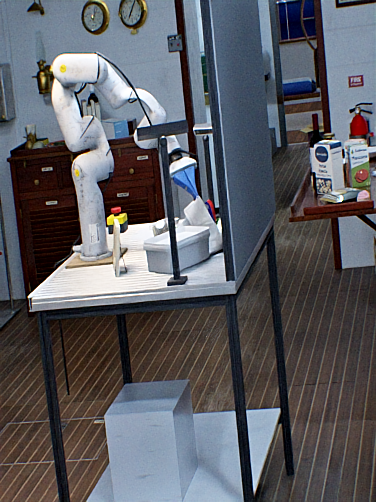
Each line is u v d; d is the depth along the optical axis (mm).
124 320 5049
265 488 4922
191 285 3970
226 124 3921
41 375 6734
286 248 8631
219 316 7298
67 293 4103
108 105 8024
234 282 3937
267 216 4634
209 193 4859
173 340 6983
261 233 4472
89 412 6065
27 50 8069
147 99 4370
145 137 3922
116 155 7605
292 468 4999
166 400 4325
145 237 4733
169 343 6941
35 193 7757
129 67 7950
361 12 7588
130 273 4230
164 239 4278
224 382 6187
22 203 7787
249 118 4366
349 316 6916
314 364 6241
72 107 4425
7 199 8284
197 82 8576
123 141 7566
